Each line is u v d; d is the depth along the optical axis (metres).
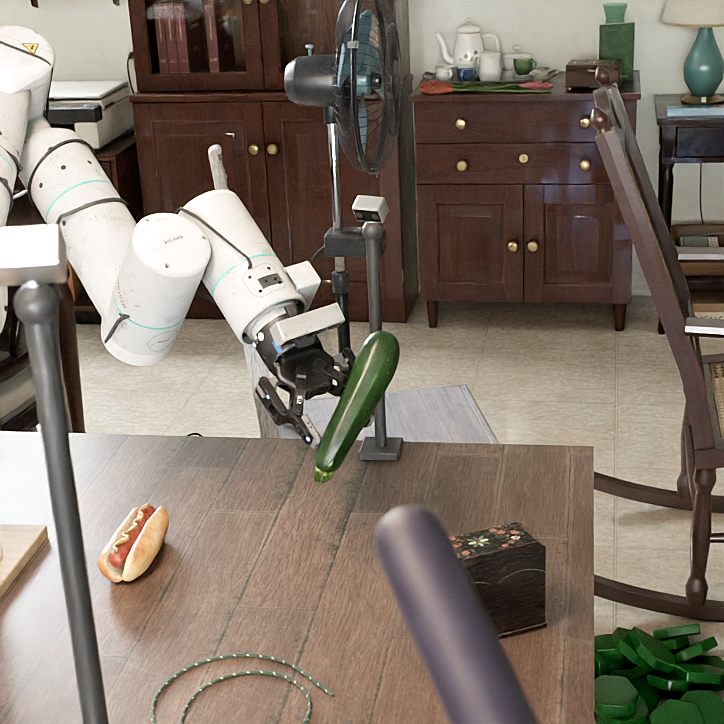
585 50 4.516
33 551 1.782
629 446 3.635
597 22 4.476
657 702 2.546
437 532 0.511
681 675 2.548
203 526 1.838
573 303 4.741
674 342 2.618
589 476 1.926
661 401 3.907
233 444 2.083
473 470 1.961
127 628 1.607
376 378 1.621
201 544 1.791
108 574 1.687
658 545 3.131
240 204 1.748
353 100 2.992
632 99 4.123
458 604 0.489
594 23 4.479
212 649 1.557
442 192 4.348
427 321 4.635
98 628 1.610
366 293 4.591
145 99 4.467
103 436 2.134
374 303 1.937
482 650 0.478
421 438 2.716
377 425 2.009
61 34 4.814
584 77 4.174
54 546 1.804
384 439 2.018
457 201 4.350
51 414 0.870
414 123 4.709
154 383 4.215
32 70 1.797
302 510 1.868
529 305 4.743
